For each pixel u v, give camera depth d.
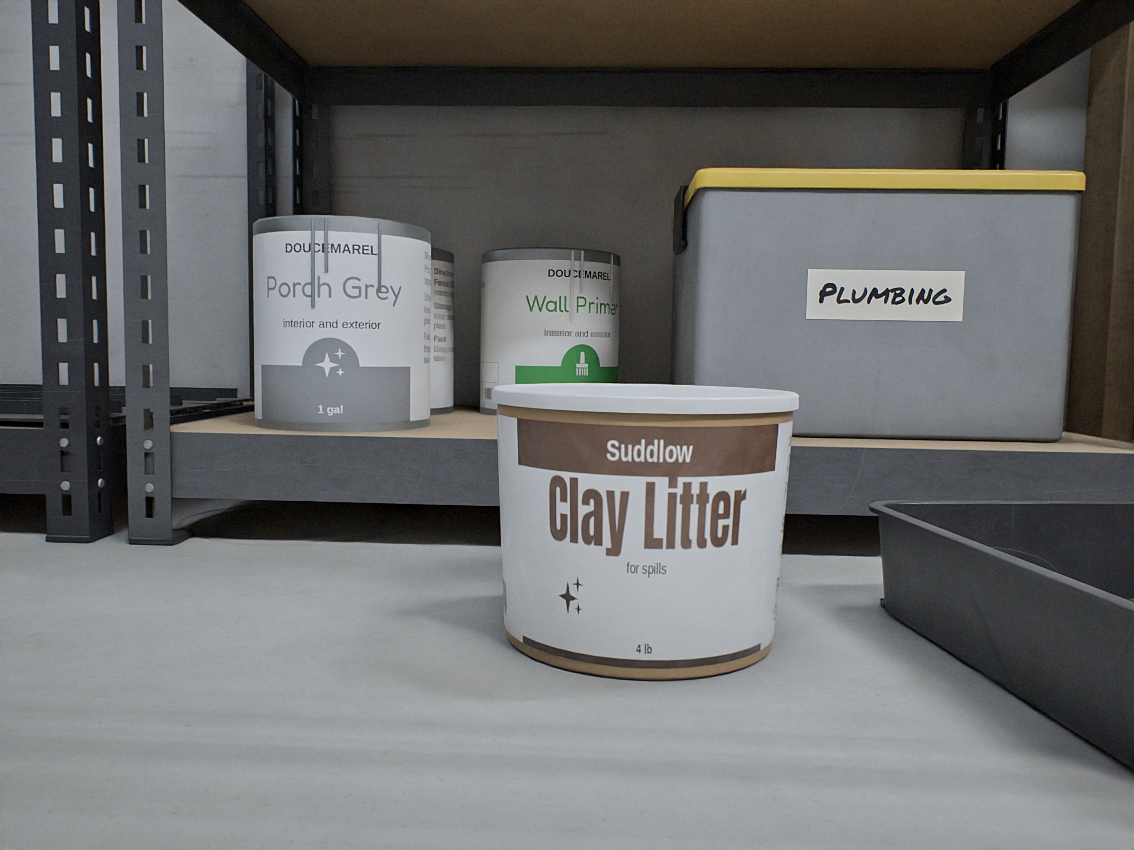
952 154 1.177
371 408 0.807
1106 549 0.633
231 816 0.332
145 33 0.742
